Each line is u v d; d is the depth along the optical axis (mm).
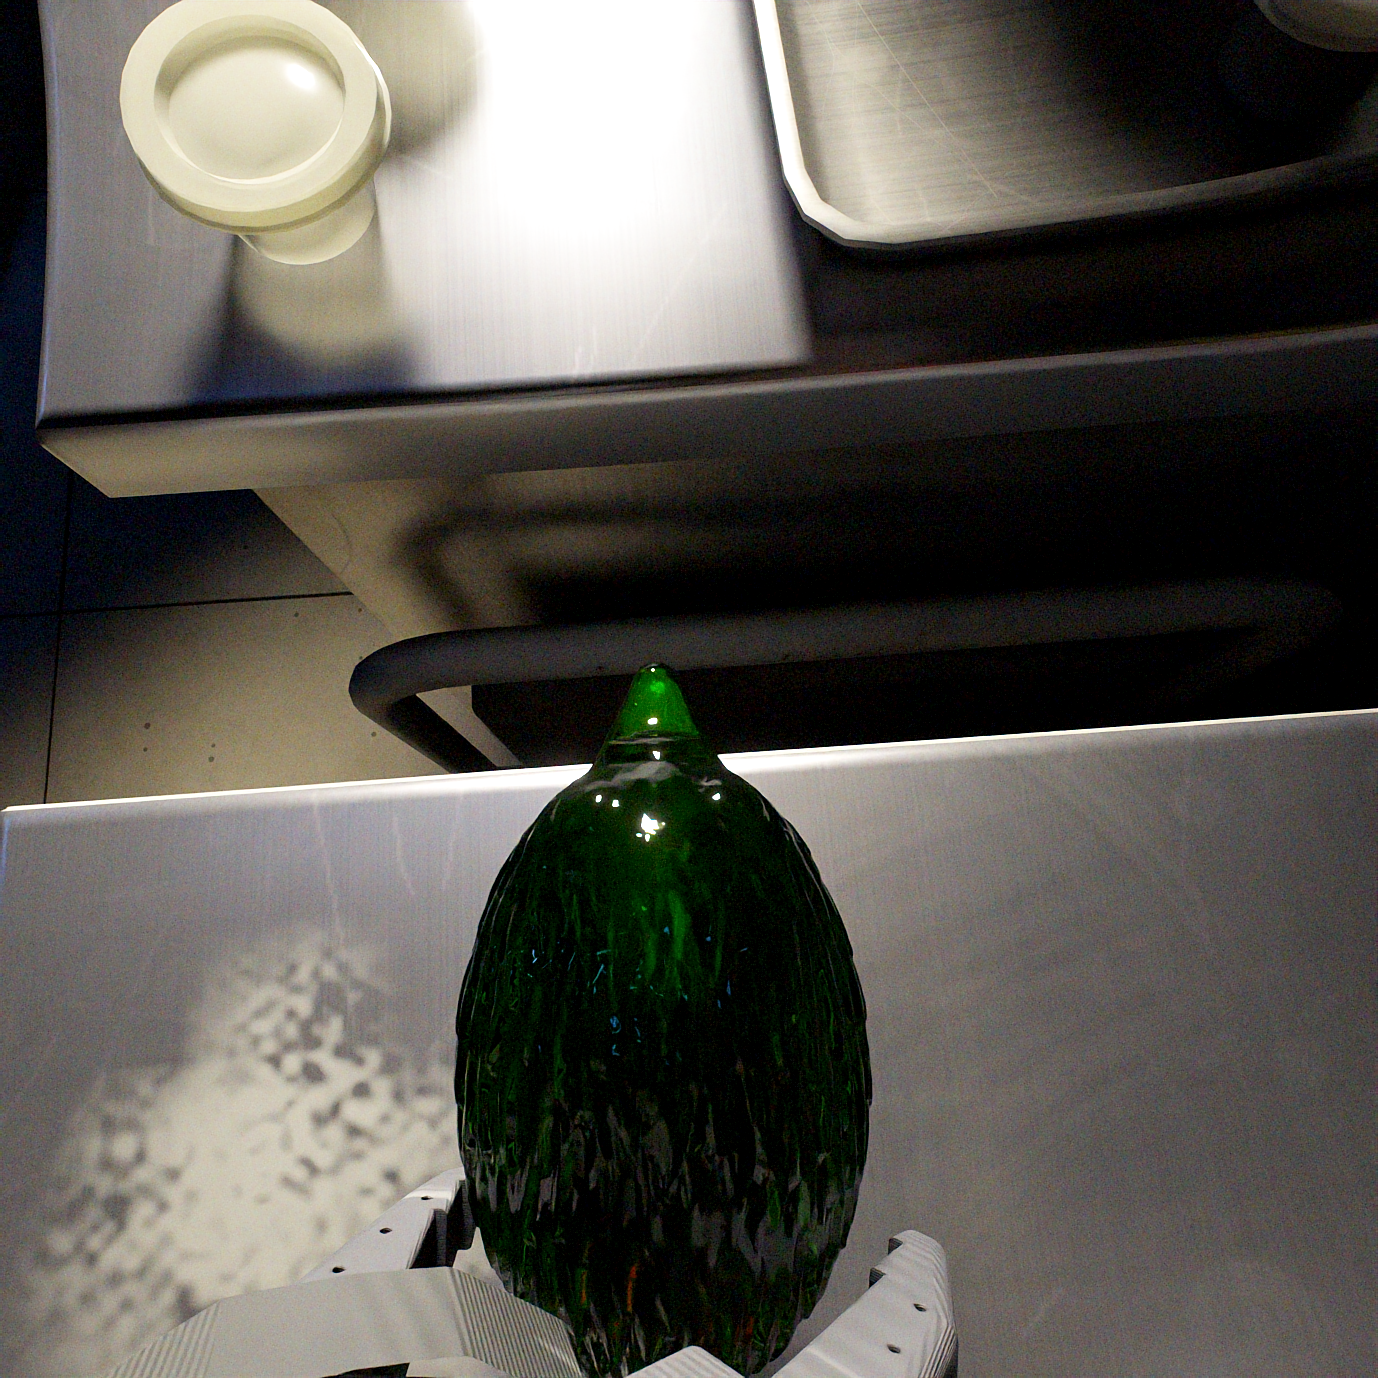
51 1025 216
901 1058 210
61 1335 202
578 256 261
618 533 357
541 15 281
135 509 1179
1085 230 252
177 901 222
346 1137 209
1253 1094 207
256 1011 216
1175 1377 196
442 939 218
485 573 387
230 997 217
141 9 282
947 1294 129
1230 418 306
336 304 259
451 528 343
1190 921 216
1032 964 214
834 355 252
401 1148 208
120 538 1170
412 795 227
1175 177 261
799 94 269
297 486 306
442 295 259
